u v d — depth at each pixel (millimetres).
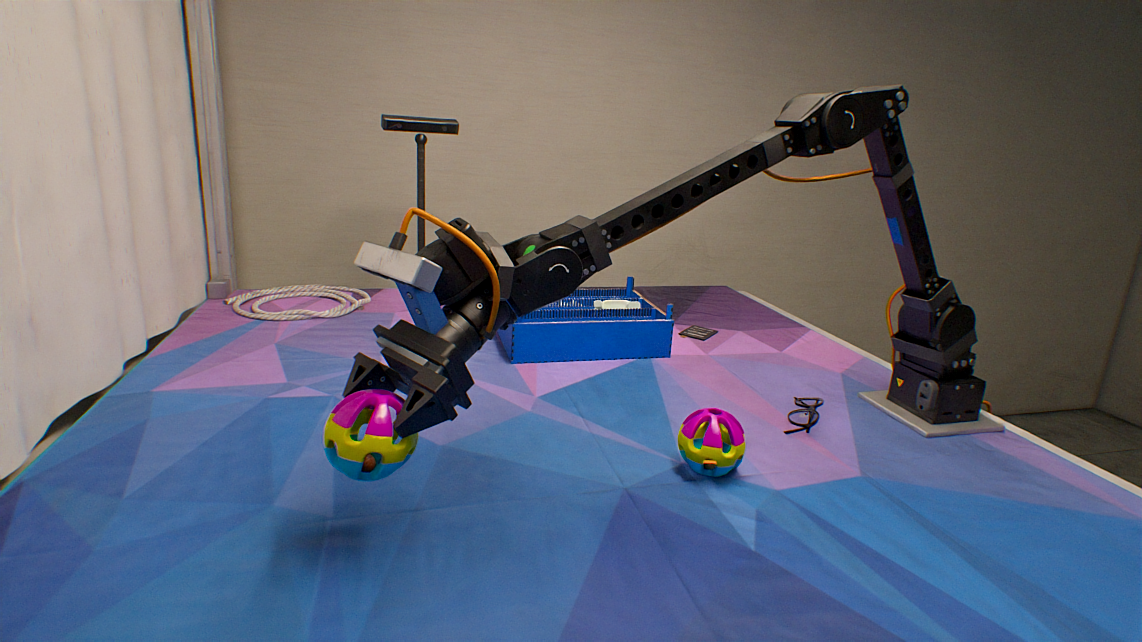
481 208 2024
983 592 604
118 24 992
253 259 1870
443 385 548
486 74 1923
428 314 593
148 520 627
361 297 1441
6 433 682
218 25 1696
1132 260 2955
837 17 2208
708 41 2096
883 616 564
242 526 627
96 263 883
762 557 632
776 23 2149
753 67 2166
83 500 652
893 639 538
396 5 1805
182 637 493
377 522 646
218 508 652
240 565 573
